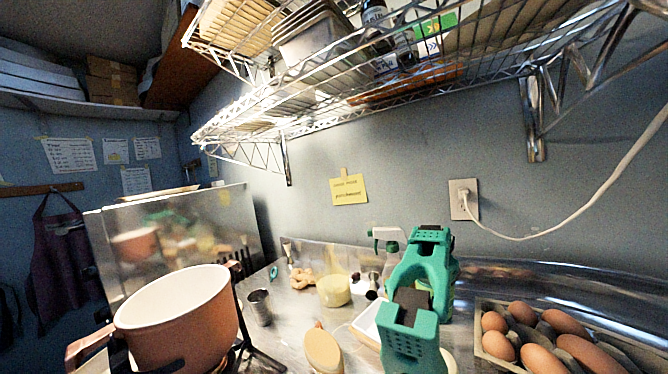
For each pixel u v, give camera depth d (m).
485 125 0.421
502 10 0.202
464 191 0.443
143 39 1.101
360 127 0.619
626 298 0.302
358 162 0.642
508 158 0.402
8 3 0.865
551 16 0.223
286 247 0.792
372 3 0.254
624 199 0.307
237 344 0.363
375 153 0.603
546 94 0.341
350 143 0.649
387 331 0.140
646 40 0.283
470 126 0.441
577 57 0.227
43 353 1.004
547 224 0.369
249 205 0.877
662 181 0.290
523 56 0.349
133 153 1.408
